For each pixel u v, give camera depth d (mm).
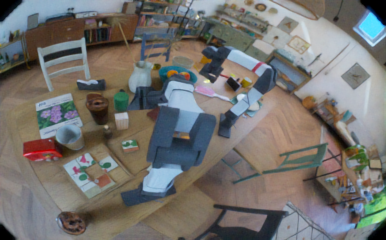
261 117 1058
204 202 811
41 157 404
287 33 2817
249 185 1463
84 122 604
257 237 405
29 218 520
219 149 753
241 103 697
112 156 547
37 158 393
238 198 1327
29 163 388
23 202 595
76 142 451
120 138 621
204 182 1347
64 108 599
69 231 221
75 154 503
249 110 1052
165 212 705
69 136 513
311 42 2581
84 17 1433
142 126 697
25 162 381
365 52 1676
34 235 405
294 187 1619
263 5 2592
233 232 509
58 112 574
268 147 1294
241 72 3251
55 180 404
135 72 698
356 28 1390
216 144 768
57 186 394
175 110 233
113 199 451
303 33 2556
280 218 425
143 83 749
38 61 1490
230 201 1283
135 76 711
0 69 962
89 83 696
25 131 452
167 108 232
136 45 2656
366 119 2486
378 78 1747
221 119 886
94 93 619
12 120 440
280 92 3327
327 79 2868
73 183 421
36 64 1525
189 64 1112
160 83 940
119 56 2226
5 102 1005
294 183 1663
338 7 1167
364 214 1320
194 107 271
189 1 2589
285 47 3121
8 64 1073
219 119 895
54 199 355
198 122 250
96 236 324
